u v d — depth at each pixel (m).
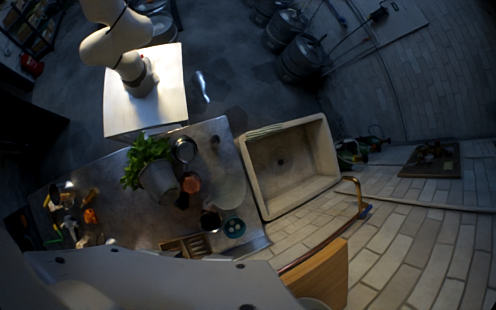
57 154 0.975
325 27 1.322
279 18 1.270
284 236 0.642
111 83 0.577
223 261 0.103
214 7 1.561
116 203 0.505
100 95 1.173
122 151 0.523
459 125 0.459
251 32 1.696
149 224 0.543
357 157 0.979
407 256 0.244
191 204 0.599
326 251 0.211
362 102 1.344
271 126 0.819
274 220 0.818
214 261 0.102
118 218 0.502
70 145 1.048
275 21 1.337
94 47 0.256
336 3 1.012
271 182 1.051
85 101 1.110
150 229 0.543
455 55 0.296
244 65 1.648
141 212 0.537
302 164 1.129
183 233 0.583
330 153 0.966
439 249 0.173
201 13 1.509
